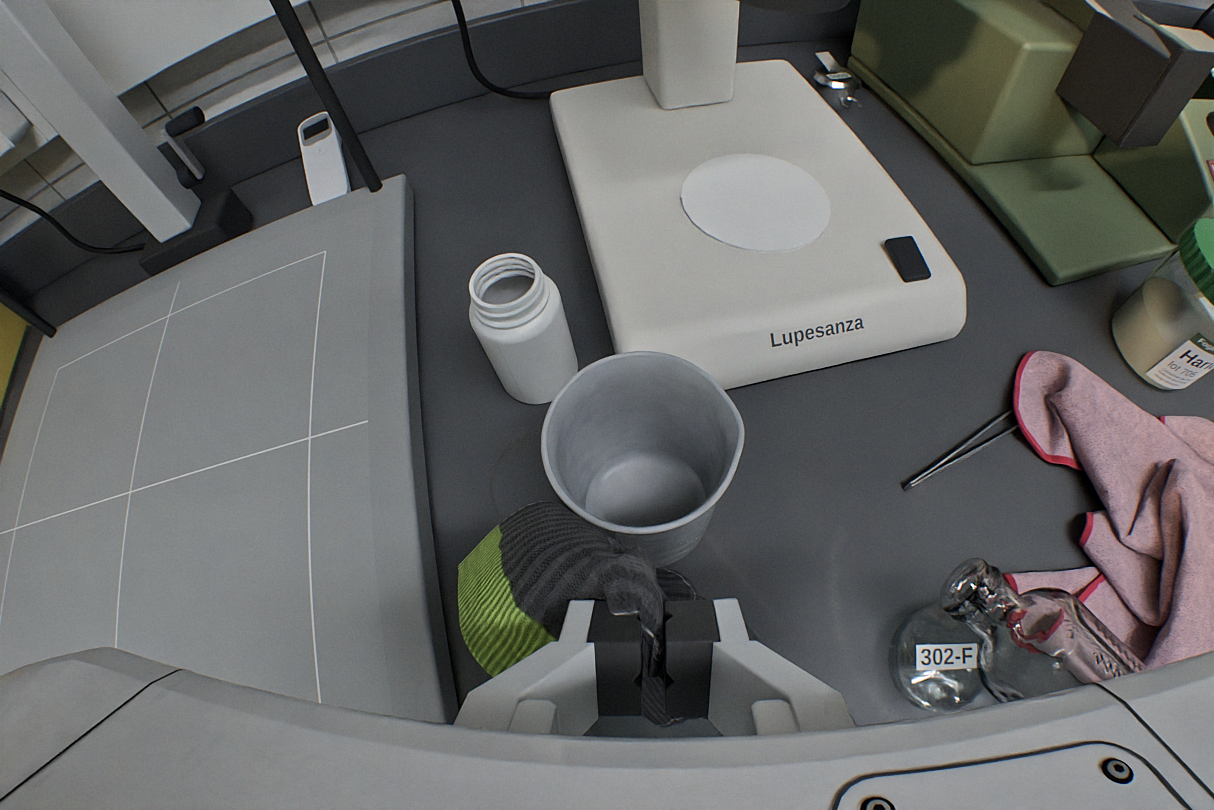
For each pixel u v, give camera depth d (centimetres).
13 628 24.2
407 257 35.0
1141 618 19.2
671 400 22.6
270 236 37.7
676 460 27.8
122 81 32.9
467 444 30.3
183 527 26.5
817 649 23.1
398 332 30.9
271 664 22.4
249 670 22.3
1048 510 24.1
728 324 26.8
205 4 30.7
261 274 35.5
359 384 29.4
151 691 5.3
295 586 24.2
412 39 41.6
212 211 38.0
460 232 38.6
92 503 28.1
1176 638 16.9
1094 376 25.4
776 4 17.2
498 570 12.5
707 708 8.7
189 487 27.7
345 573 24.3
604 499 27.6
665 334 26.9
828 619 23.7
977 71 29.3
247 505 26.7
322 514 25.9
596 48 46.3
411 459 27.1
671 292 28.0
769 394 29.5
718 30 30.2
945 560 24.0
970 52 29.1
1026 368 27.6
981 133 31.6
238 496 27.0
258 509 26.5
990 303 30.7
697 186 31.4
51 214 41.1
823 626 23.5
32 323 35.4
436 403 31.8
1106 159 32.7
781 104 35.5
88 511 27.9
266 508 26.4
